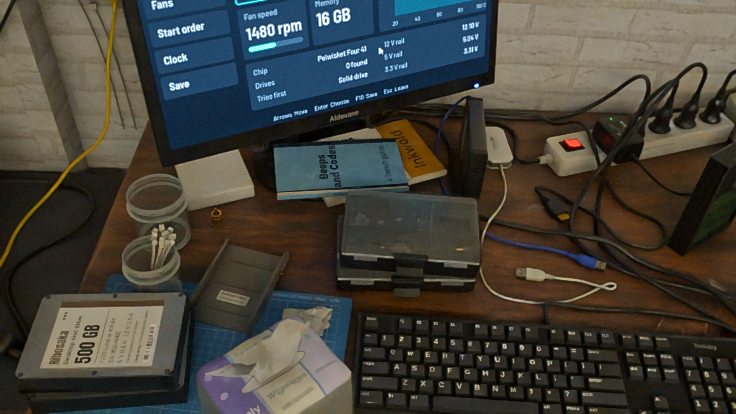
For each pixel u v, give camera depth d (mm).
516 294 813
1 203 1055
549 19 1002
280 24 777
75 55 1050
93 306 705
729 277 848
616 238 884
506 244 872
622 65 1053
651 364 727
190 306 739
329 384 594
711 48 1032
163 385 662
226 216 886
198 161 931
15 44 970
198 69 759
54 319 691
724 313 806
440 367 712
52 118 1057
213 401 584
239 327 755
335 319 770
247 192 905
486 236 881
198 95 773
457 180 959
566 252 859
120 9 997
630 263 858
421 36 868
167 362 660
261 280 805
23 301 921
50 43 1034
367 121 925
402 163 939
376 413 681
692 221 836
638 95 1090
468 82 937
